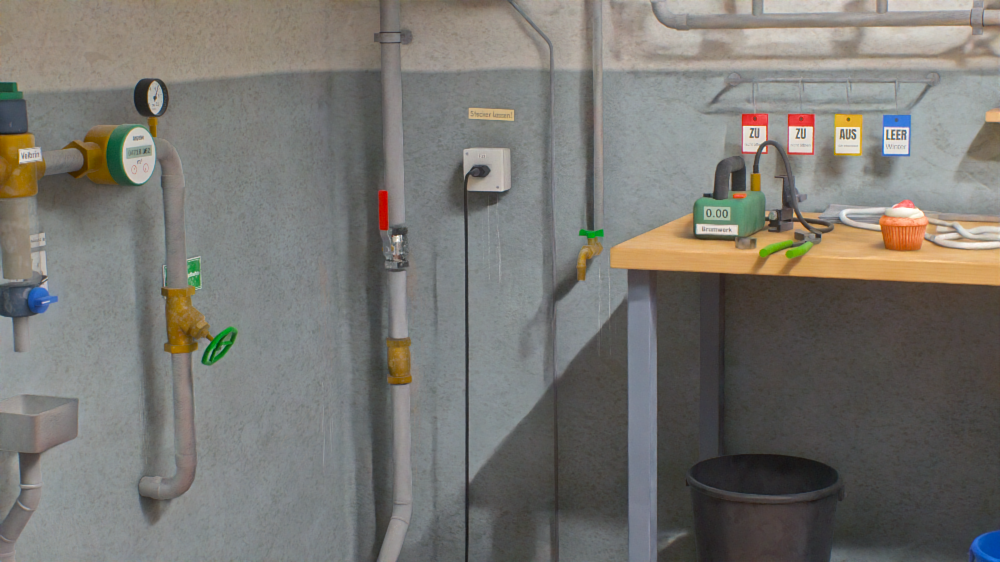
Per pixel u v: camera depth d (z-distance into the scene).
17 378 2.516
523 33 3.239
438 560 3.504
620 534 3.330
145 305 2.825
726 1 3.074
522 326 3.343
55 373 2.602
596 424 3.312
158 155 2.651
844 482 3.131
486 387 3.396
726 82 3.032
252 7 3.103
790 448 3.163
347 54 3.397
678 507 3.272
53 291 2.587
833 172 3.046
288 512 3.327
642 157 3.186
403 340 3.354
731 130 3.110
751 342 3.159
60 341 2.609
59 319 2.604
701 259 2.587
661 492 3.281
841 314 3.082
